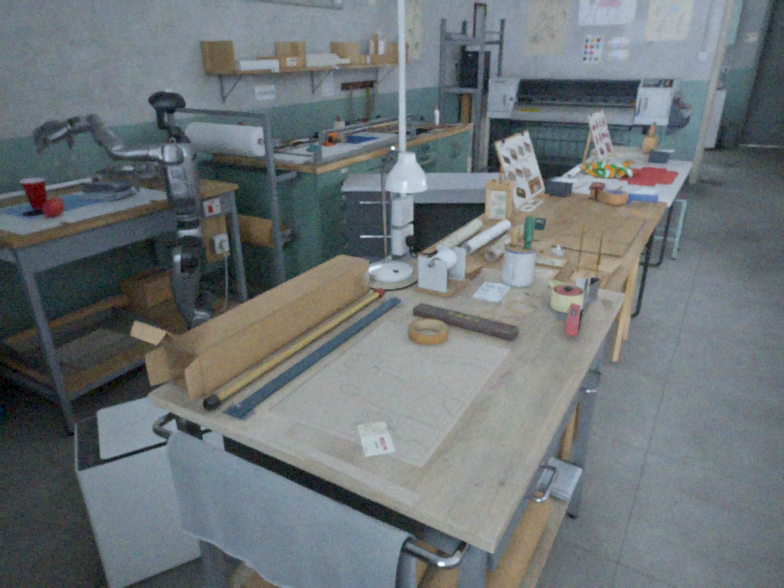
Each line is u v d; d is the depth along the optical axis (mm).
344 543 893
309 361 1256
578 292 1489
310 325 1414
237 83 3666
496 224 2266
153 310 2993
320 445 1002
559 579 1685
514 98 5676
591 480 2064
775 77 8330
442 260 1593
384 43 4713
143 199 2555
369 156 3631
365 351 1312
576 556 1759
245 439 1037
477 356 1284
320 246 3405
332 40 4401
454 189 3006
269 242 3132
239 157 3547
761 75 8402
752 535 1834
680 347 2966
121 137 3049
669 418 2403
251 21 3670
